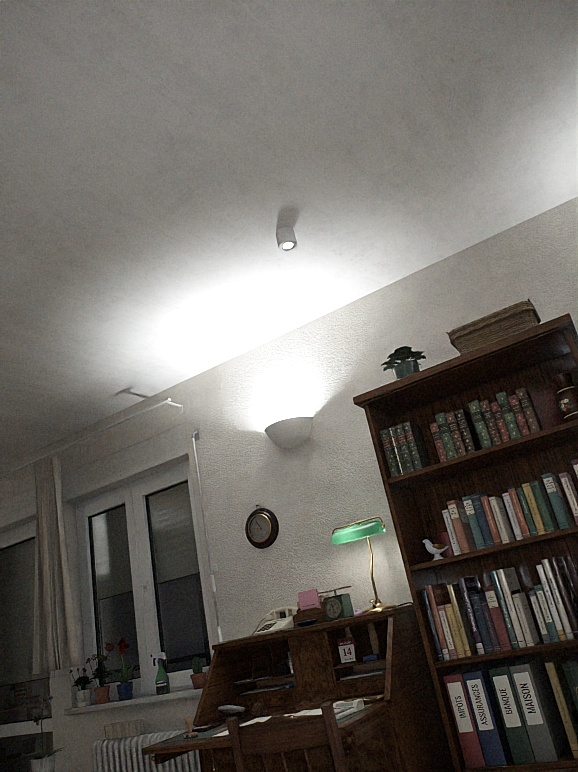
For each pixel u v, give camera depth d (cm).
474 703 217.3
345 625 254.0
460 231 282.4
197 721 256.6
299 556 306.1
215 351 349.6
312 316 332.8
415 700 232.8
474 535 233.1
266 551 317.3
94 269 255.0
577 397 231.2
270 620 296.3
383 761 212.7
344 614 259.7
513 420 235.7
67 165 199.3
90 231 232.1
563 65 199.9
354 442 304.9
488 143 229.3
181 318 307.2
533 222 281.8
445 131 218.9
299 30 169.9
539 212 280.0
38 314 278.1
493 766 208.9
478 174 245.6
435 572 263.9
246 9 161.0
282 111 196.1
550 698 221.2
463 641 225.9
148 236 241.8
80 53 163.3
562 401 233.8
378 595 279.3
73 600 393.9
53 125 183.4
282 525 315.8
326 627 257.0
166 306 293.7
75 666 351.7
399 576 276.1
